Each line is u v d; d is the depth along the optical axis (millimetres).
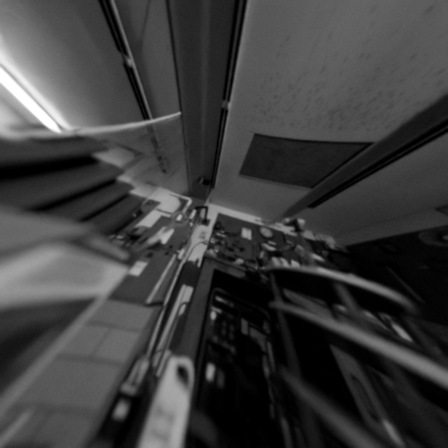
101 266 510
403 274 2007
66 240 403
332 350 1140
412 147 1587
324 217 2457
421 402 505
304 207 2367
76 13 1603
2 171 701
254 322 1124
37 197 673
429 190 1901
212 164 2130
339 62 1305
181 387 740
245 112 1567
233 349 985
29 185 684
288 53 1305
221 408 861
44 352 492
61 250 386
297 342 1384
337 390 1103
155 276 1043
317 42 1265
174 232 1354
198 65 1465
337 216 2385
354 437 495
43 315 430
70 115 2387
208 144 1912
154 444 665
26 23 1817
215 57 1404
